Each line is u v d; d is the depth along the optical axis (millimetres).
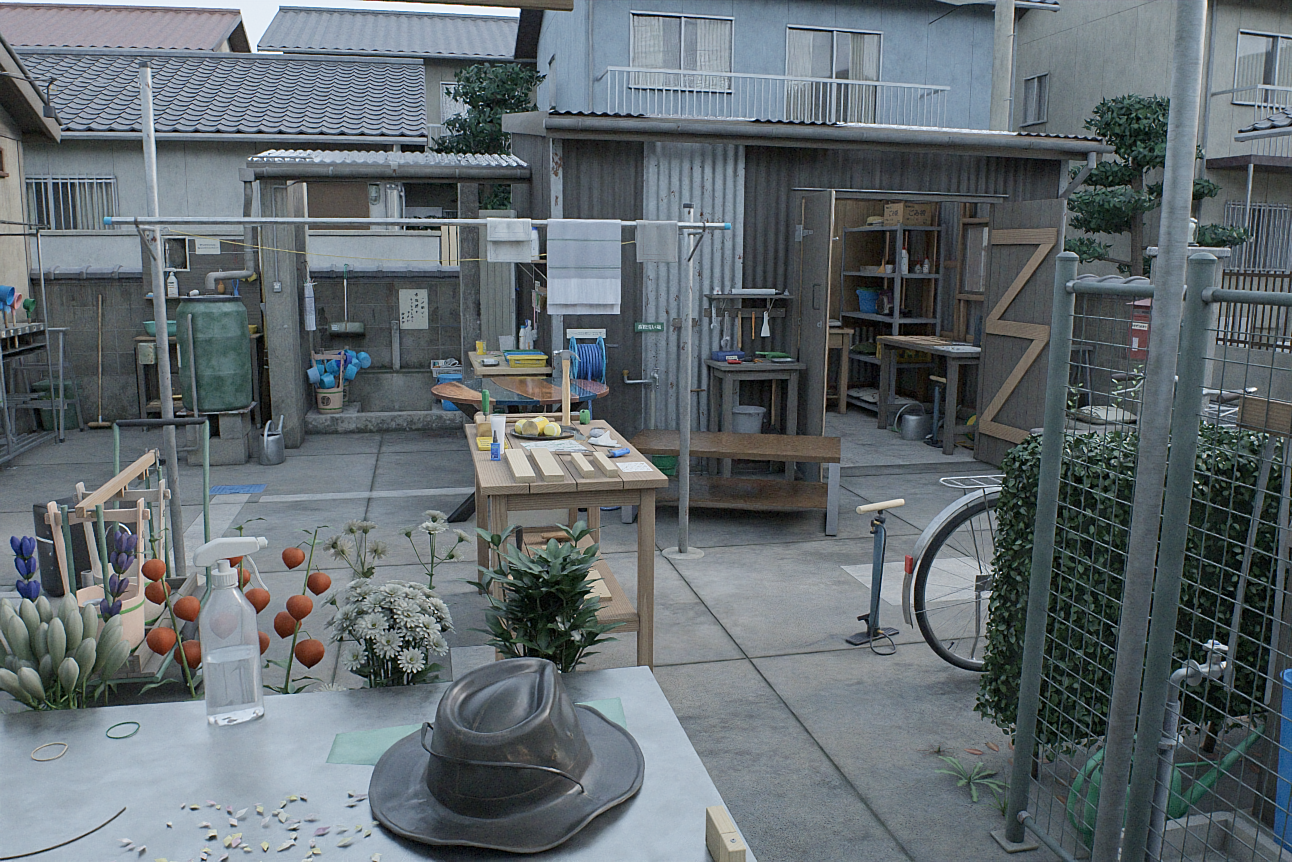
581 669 3578
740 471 6899
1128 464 2516
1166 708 2008
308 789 1183
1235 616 1876
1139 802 2022
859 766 2901
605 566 3942
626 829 1111
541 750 1126
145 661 3064
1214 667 2007
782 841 2520
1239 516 2681
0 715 1347
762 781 2816
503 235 4217
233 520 5502
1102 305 6791
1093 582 2559
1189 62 1634
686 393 4815
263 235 7225
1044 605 2369
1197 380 1855
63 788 1166
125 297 8441
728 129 6069
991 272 7048
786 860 2439
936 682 3483
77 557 4248
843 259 9663
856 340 10048
